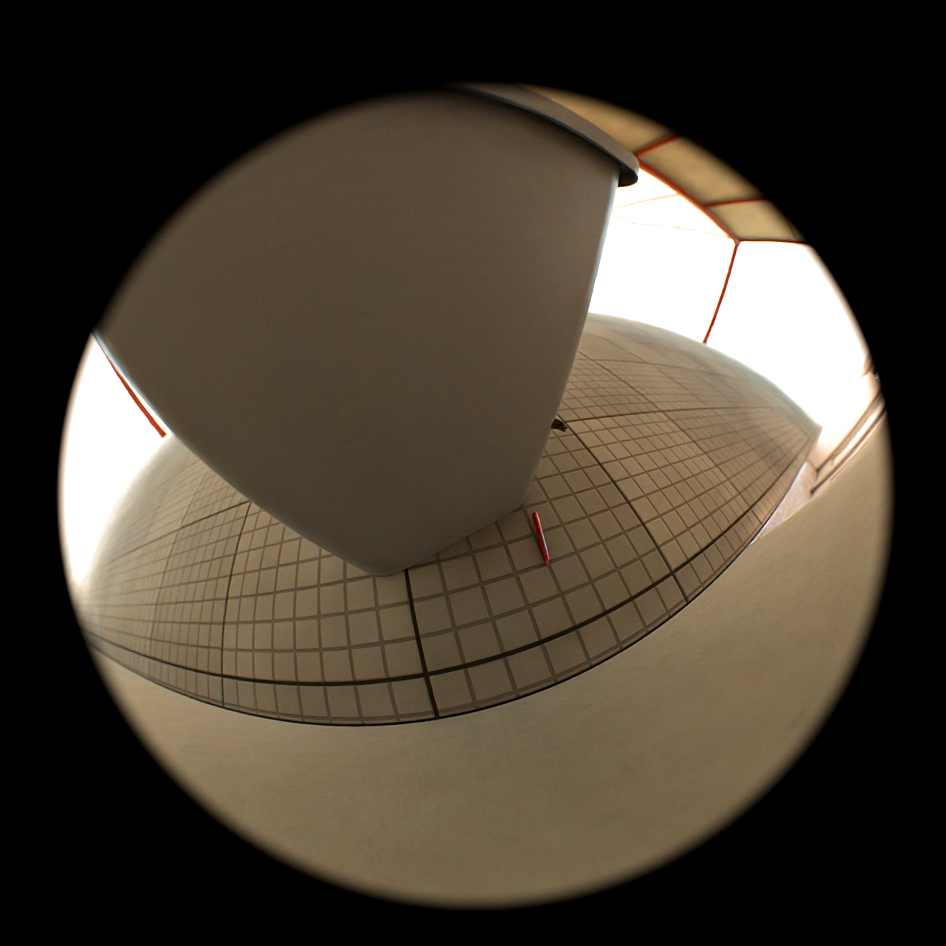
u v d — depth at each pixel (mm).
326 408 105
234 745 59
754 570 154
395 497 190
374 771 78
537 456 271
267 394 79
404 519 220
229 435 77
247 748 64
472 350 127
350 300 72
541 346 149
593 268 107
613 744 63
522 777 62
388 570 282
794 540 111
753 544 254
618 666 180
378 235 54
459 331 113
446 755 101
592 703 124
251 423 82
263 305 51
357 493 162
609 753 57
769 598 82
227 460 83
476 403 162
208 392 57
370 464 150
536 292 111
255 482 103
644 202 1110
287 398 87
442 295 91
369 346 94
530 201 59
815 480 376
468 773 74
